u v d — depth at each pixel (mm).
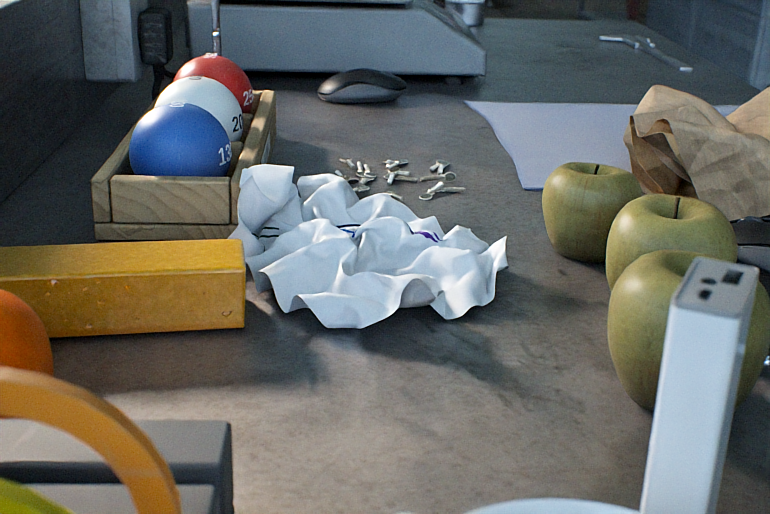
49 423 265
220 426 350
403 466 410
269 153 805
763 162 664
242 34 1076
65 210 689
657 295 429
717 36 3497
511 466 412
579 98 1076
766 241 606
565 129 943
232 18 1069
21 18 732
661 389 315
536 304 566
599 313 557
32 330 399
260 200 593
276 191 610
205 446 338
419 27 1081
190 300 510
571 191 609
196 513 303
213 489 316
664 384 313
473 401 461
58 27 827
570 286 592
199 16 1067
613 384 481
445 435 433
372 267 599
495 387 474
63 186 738
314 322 535
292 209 638
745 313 310
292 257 551
